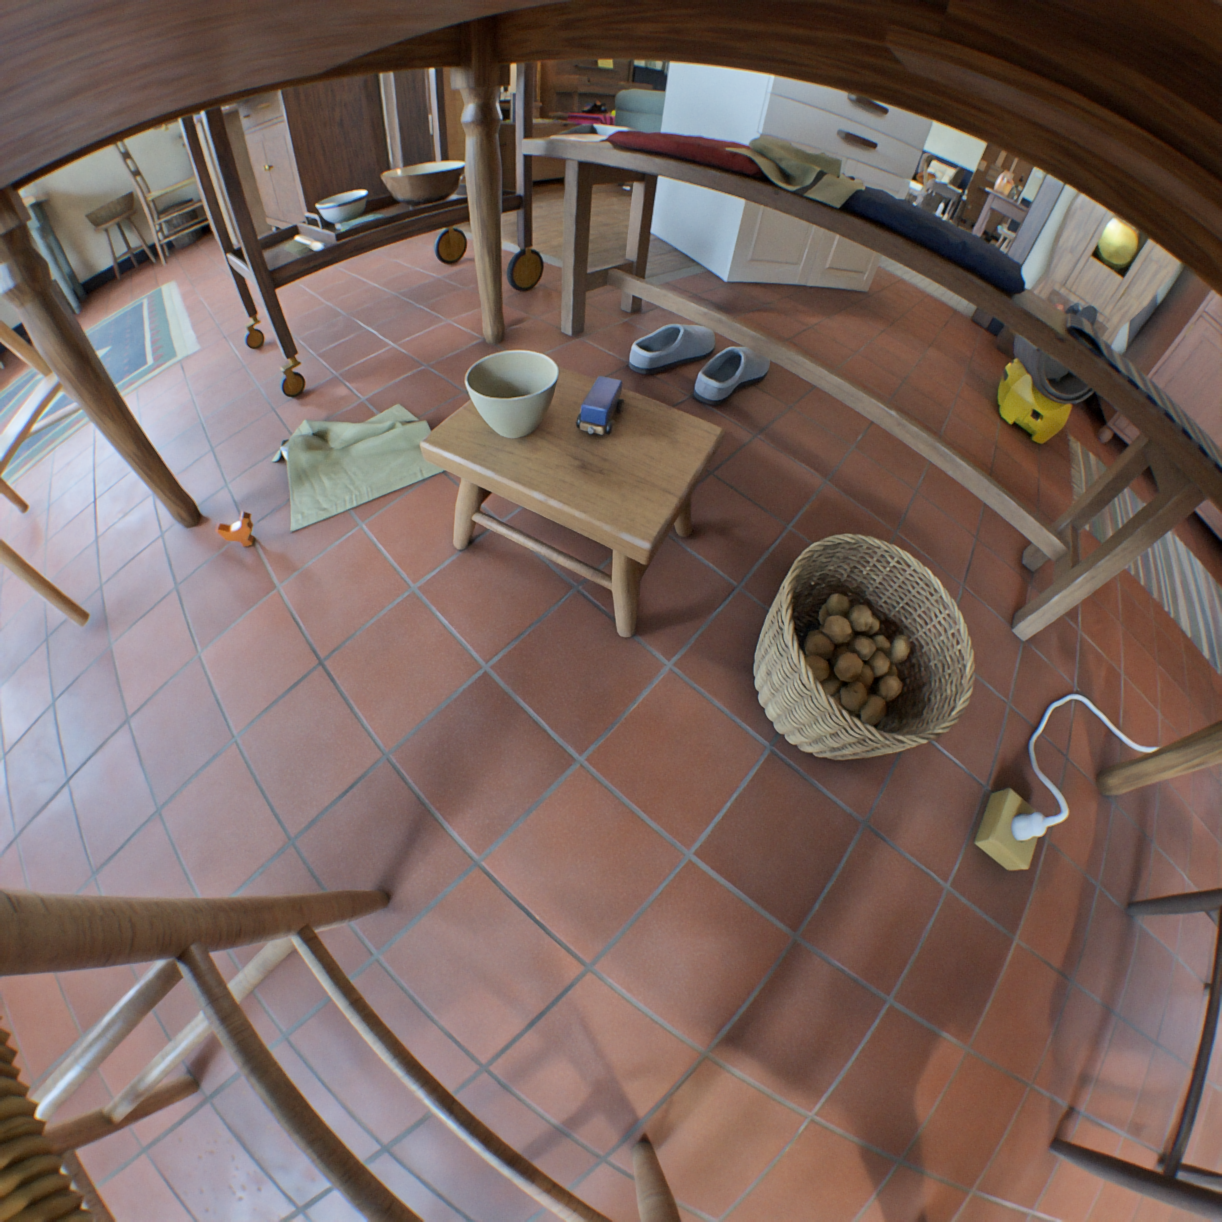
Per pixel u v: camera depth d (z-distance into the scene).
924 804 0.492
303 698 0.492
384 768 0.464
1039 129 0.197
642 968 0.378
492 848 0.434
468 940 0.375
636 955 0.385
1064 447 1.129
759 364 0.936
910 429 0.719
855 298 1.473
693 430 0.525
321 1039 0.280
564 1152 0.250
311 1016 0.292
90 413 0.362
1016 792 0.500
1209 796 0.473
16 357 1.078
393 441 0.733
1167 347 0.863
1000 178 2.344
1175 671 0.655
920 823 0.478
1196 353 0.776
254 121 1.043
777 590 0.657
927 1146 0.233
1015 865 0.419
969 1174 0.196
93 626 0.475
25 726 0.354
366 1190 0.079
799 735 0.481
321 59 0.209
